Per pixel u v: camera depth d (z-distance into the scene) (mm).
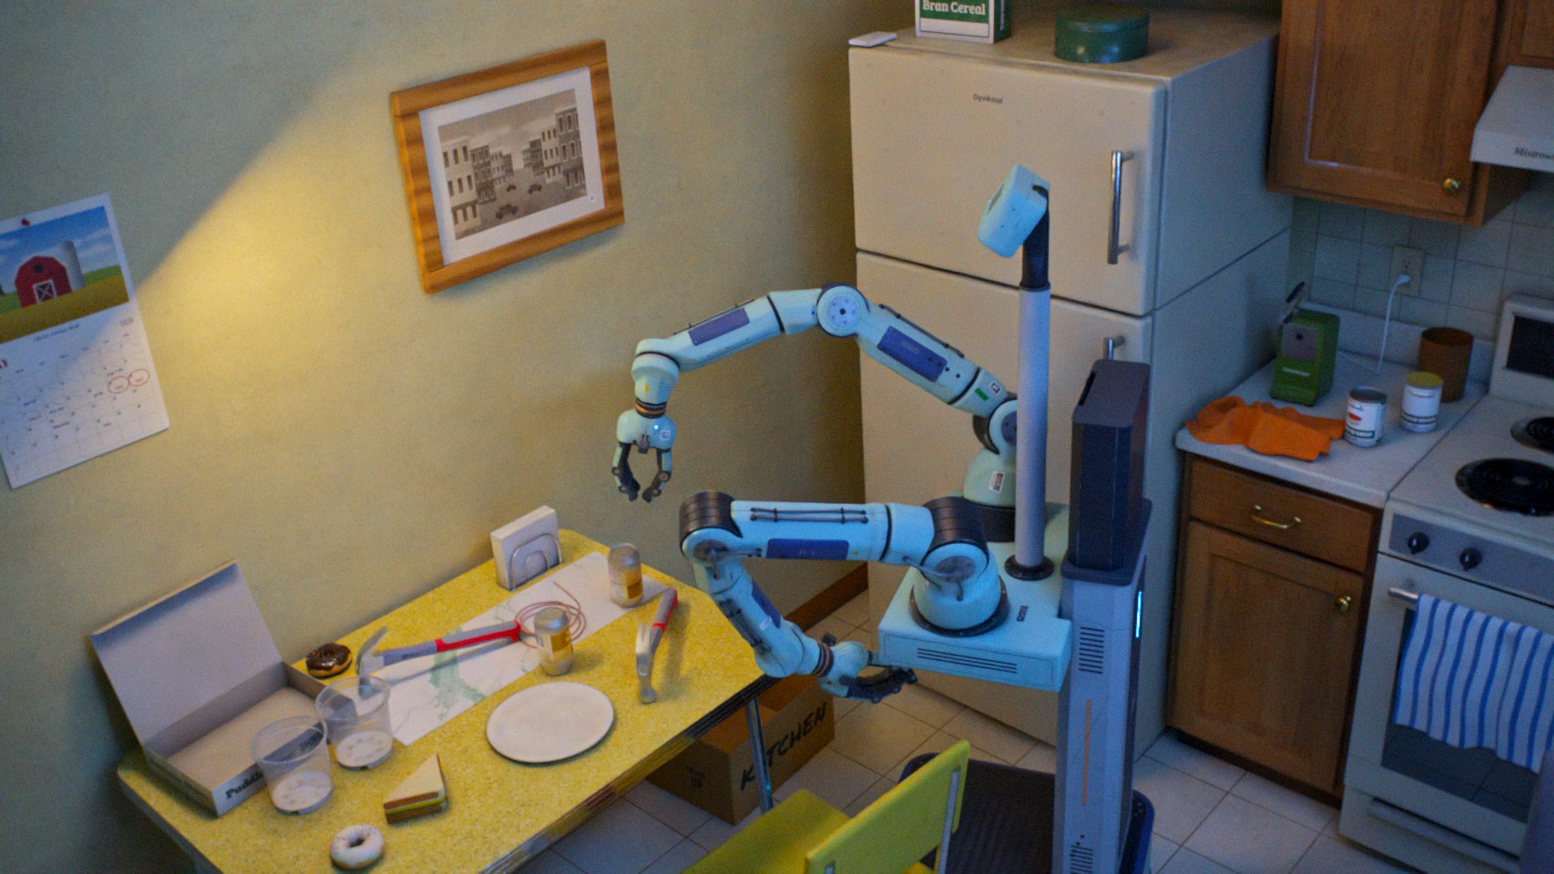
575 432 3268
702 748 3376
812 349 3838
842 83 3653
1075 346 3064
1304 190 3091
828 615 4192
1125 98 2771
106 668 2496
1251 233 3224
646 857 3339
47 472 2379
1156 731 3561
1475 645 2731
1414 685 2858
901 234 3280
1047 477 3248
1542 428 3015
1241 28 3129
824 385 3918
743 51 3360
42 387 2338
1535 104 2641
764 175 3523
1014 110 2953
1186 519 3248
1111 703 2549
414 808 2395
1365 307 3407
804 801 2796
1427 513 2789
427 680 2751
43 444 2363
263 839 2372
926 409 3426
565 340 3175
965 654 2466
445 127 2775
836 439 4022
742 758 3369
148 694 2545
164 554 2581
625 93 3123
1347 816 3174
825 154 3674
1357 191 2991
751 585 2455
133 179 2368
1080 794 2654
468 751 2553
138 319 2432
